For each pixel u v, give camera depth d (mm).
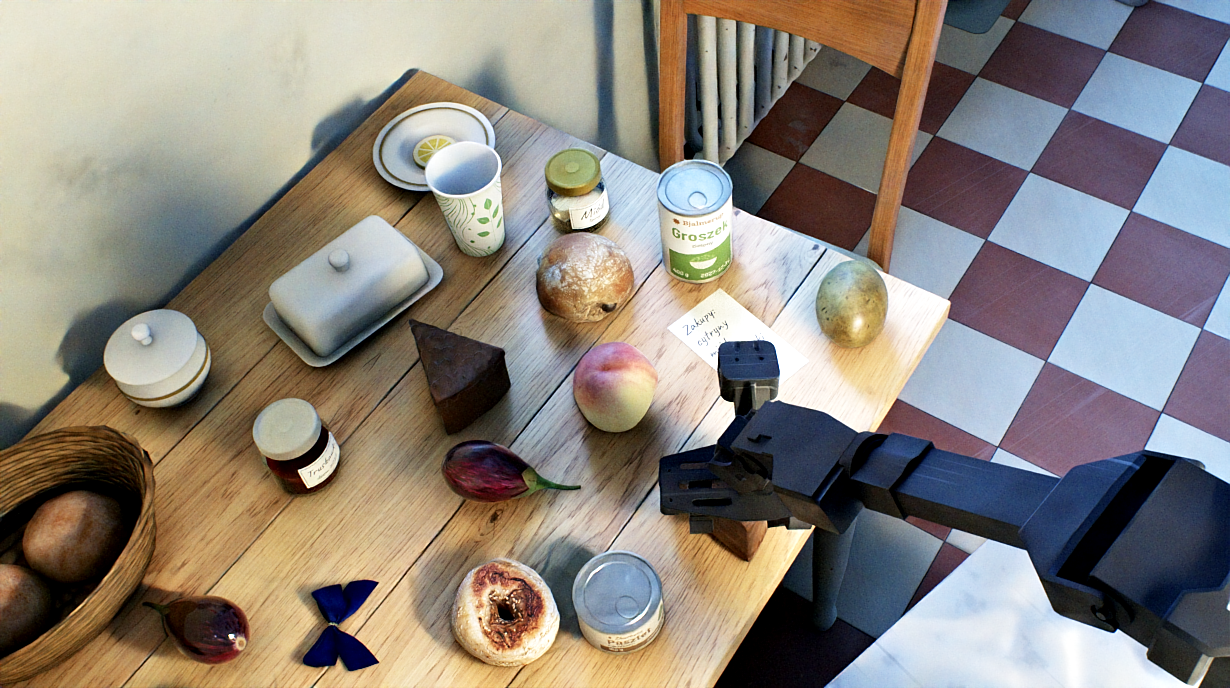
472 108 1417
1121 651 1006
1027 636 1020
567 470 1141
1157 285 2151
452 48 1569
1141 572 584
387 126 1410
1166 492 610
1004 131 2401
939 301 1229
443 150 1253
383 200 1366
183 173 1268
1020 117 2421
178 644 1017
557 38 1773
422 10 1485
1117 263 2186
